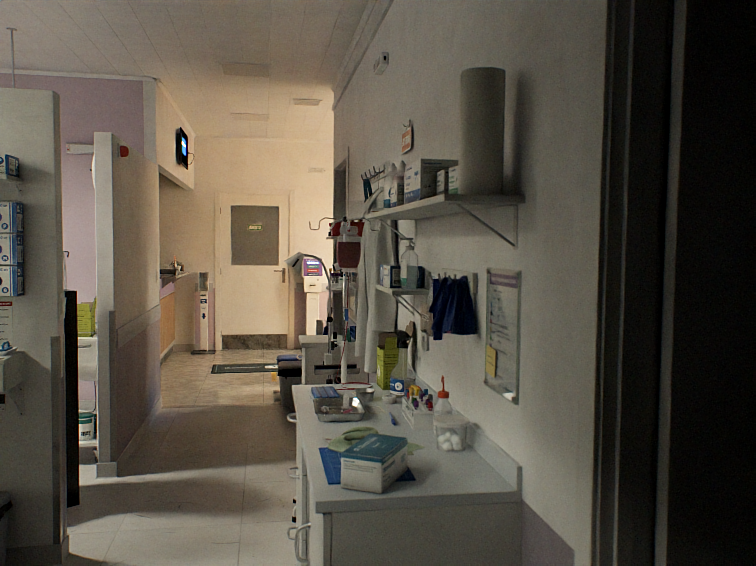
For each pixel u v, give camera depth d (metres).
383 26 3.595
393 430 2.187
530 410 1.617
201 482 4.142
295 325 9.296
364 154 4.268
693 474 1.267
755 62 1.238
